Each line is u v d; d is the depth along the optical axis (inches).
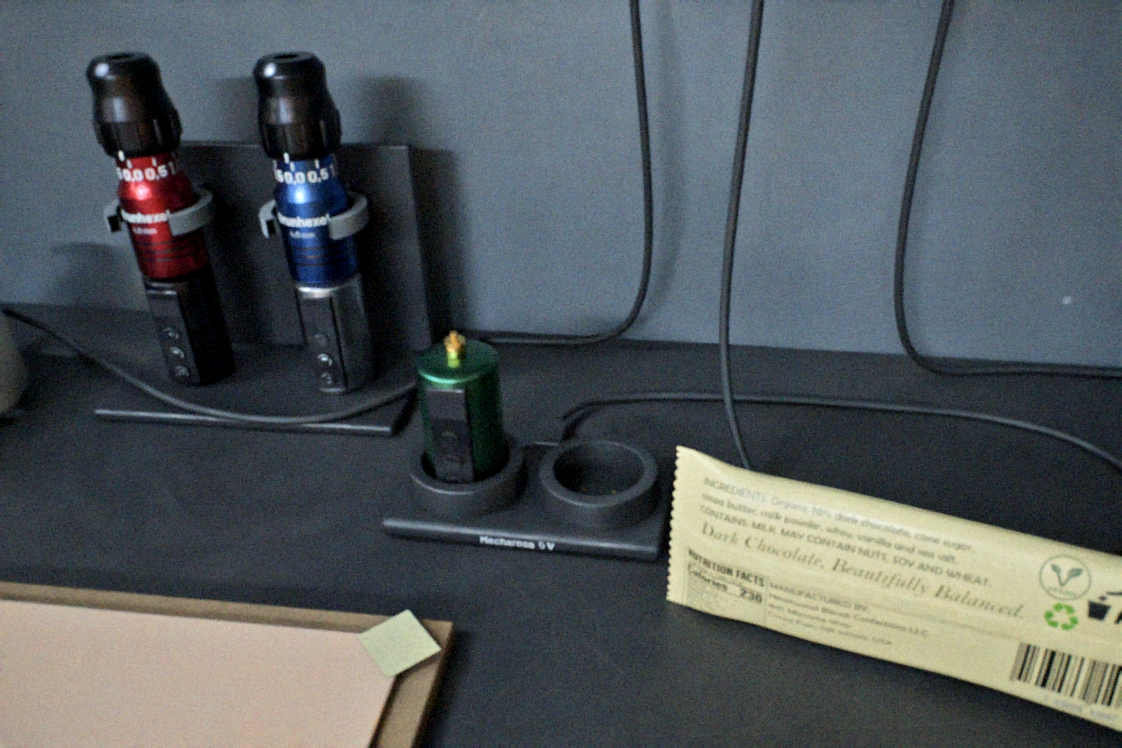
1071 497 14.68
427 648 11.86
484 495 14.04
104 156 19.99
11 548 14.52
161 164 16.09
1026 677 10.86
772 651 12.19
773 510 11.37
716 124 17.22
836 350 19.10
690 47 16.61
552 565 13.75
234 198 17.86
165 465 16.29
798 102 16.75
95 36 18.63
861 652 11.82
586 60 17.07
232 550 14.29
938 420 16.65
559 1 16.63
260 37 18.00
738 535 11.62
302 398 17.61
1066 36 15.42
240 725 10.95
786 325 19.02
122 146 15.61
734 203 14.06
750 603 12.11
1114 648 10.27
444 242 19.51
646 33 16.63
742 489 11.50
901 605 11.07
